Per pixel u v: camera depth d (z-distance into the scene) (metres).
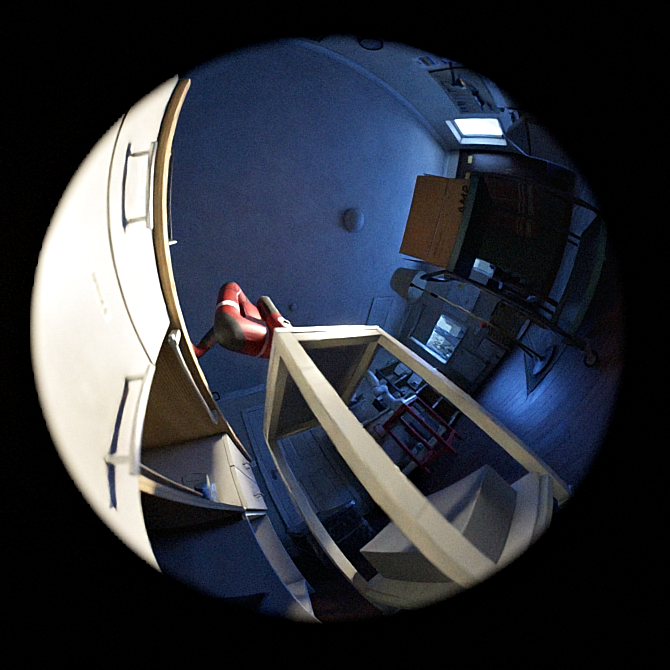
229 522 0.279
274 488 1.407
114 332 0.100
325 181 1.510
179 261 1.201
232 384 2.305
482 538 0.066
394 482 0.110
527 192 0.409
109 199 0.061
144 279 0.174
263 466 1.600
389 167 1.727
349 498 1.419
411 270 1.401
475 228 0.588
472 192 0.459
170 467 0.358
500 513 0.091
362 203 1.889
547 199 0.354
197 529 0.218
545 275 0.522
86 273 0.056
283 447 1.891
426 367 0.330
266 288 1.881
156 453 0.373
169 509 0.107
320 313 2.542
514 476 0.286
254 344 0.574
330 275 2.272
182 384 0.367
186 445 0.455
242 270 1.617
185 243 1.156
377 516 1.004
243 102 0.622
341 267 2.296
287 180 1.327
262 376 2.564
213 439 0.517
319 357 0.380
